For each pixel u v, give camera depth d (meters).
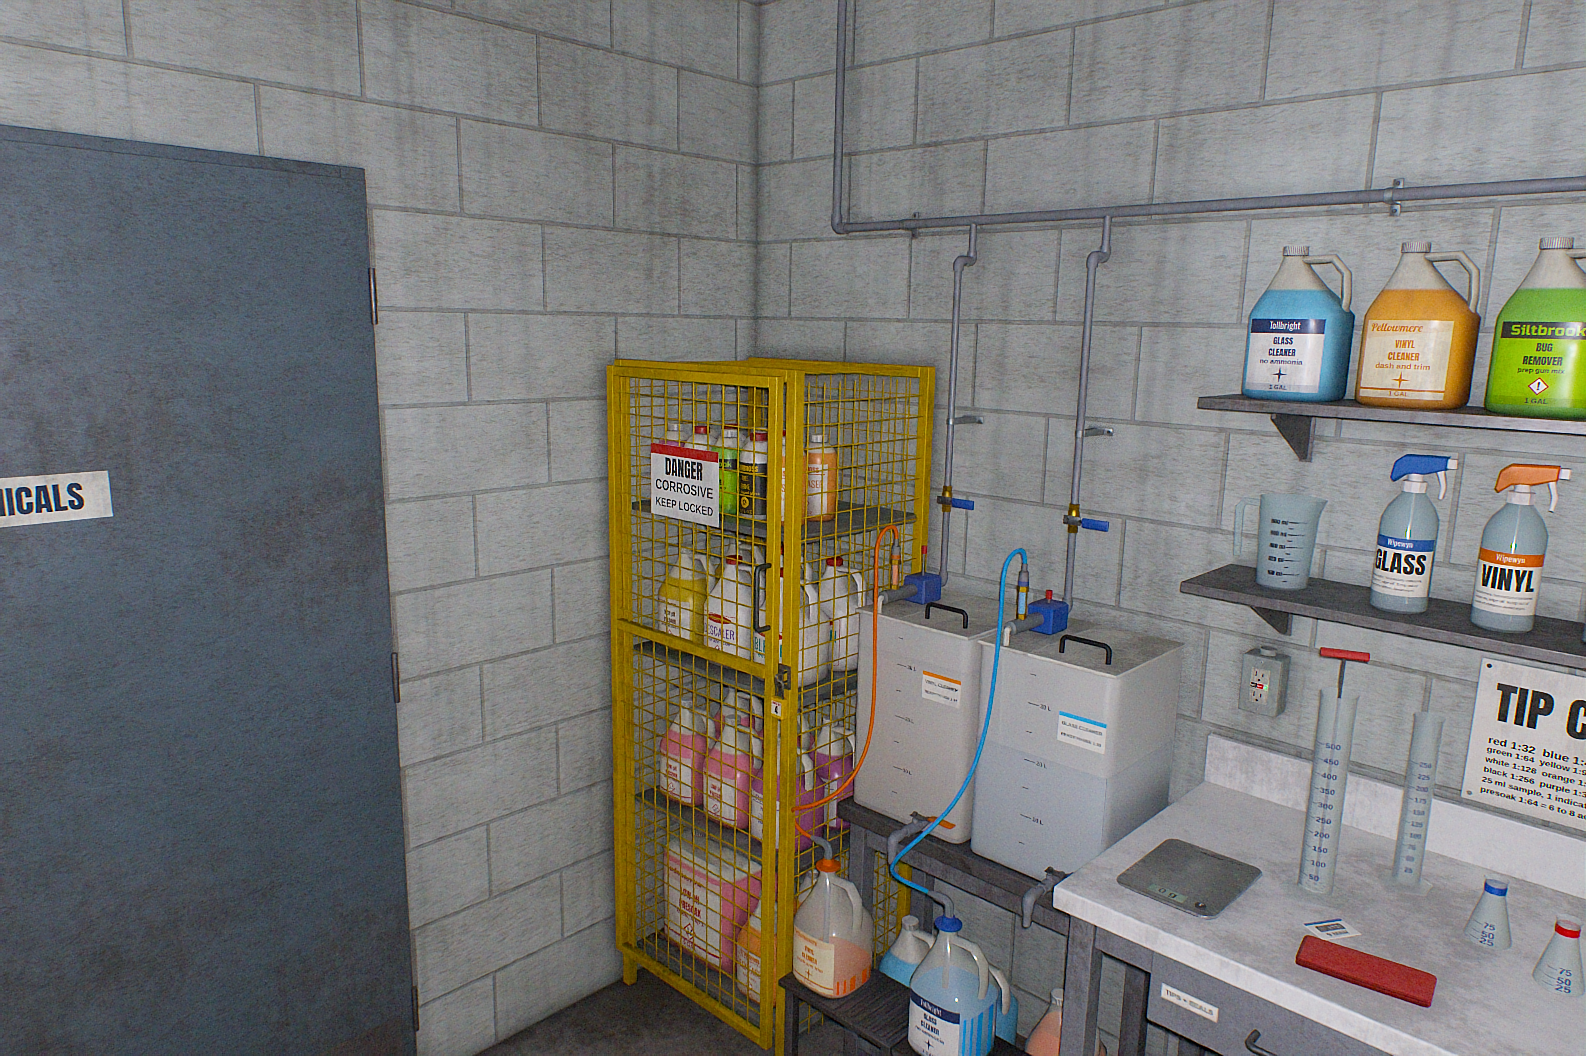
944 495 2.466
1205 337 2.100
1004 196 2.369
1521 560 1.635
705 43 2.690
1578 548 1.726
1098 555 2.325
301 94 2.019
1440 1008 1.470
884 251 2.620
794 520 2.262
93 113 1.788
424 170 2.214
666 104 2.632
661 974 2.781
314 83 2.033
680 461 2.447
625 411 2.631
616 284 2.606
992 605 2.429
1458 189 1.733
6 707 1.778
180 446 1.909
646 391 2.723
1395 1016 1.450
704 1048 2.695
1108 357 2.248
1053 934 2.540
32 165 1.693
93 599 1.847
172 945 2.030
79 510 1.810
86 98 1.778
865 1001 2.328
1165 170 2.112
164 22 1.841
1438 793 1.918
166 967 2.029
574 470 2.600
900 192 2.563
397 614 2.322
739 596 2.573
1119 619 2.311
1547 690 1.778
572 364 2.549
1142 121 2.131
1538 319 1.565
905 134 2.531
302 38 2.005
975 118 2.394
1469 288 1.677
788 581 2.293
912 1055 2.152
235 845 2.088
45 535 1.781
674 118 2.656
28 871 1.838
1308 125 1.921
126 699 1.908
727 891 2.745
